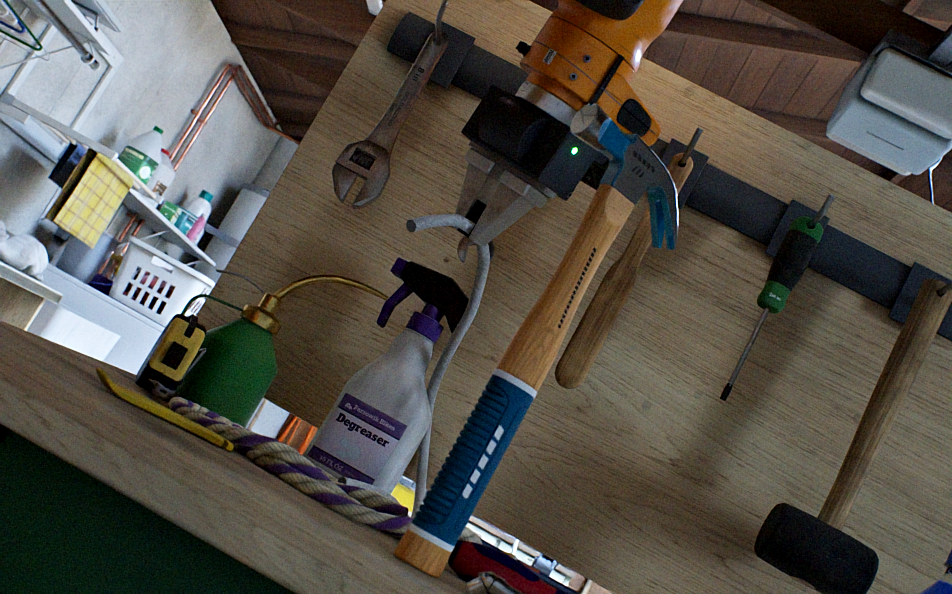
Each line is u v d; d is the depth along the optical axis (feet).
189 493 2.019
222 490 2.020
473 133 3.191
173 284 15.140
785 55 15.864
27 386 2.058
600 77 3.056
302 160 3.984
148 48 15.851
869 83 8.443
